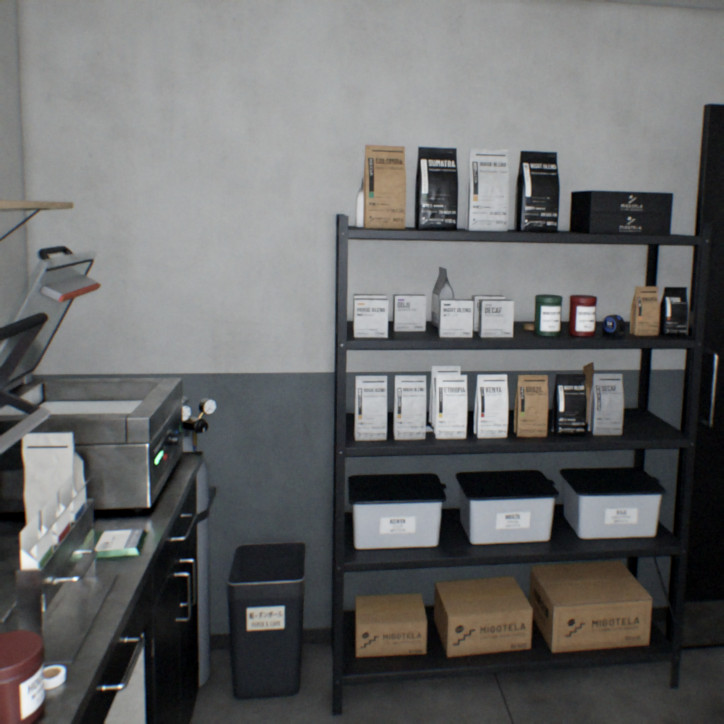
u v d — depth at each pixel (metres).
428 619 2.560
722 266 2.450
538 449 2.237
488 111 2.462
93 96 2.271
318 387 2.495
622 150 2.549
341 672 2.229
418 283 2.501
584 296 2.307
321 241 2.433
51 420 1.643
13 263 2.196
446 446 2.191
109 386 1.997
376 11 2.366
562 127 2.507
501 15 2.428
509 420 2.470
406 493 2.314
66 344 2.353
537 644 2.429
